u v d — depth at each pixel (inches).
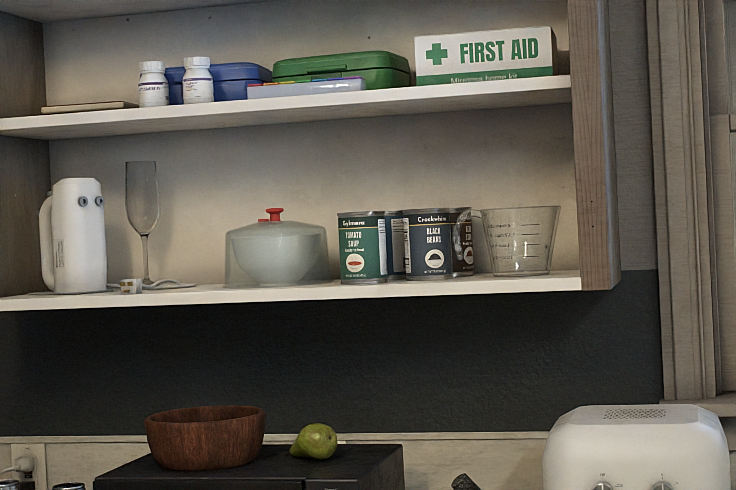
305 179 88.34
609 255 72.92
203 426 76.22
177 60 90.40
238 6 89.20
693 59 82.13
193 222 90.43
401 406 87.46
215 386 90.72
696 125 82.19
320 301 88.67
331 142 87.82
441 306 86.61
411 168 86.50
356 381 88.19
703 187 82.18
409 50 86.32
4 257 86.32
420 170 86.35
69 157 92.63
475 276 81.13
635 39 83.03
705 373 82.45
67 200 83.96
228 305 90.33
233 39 89.35
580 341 84.40
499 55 77.55
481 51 77.77
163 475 76.35
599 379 84.16
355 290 76.35
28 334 94.19
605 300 83.93
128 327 92.23
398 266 81.99
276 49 88.60
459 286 74.81
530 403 85.31
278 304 89.42
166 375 91.61
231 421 76.79
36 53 91.83
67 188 84.00
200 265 90.38
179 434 76.41
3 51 87.40
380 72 80.41
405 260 79.67
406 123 86.50
